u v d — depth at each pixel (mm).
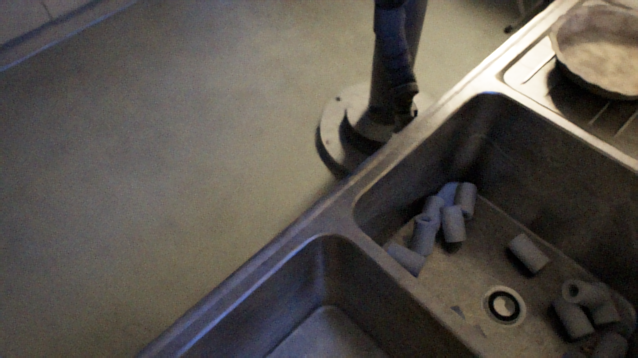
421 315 639
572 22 903
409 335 716
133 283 1595
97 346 1478
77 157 1918
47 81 2183
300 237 680
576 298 816
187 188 1813
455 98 829
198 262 1633
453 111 813
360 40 2283
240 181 1825
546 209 916
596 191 805
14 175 1874
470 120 894
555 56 892
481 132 920
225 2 2492
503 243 971
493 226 994
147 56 2263
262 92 2099
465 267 943
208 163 1880
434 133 802
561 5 970
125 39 2341
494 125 890
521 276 929
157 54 2269
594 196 814
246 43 2296
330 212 703
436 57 2197
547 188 883
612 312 839
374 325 813
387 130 1768
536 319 880
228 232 1697
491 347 584
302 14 2413
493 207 1021
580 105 819
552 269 935
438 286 922
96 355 1462
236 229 1703
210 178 1837
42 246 1687
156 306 1547
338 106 1972
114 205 1778
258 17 2410
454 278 931
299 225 690
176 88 2130
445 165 974
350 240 676
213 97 2091
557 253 955
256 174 1841
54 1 2158
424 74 2134
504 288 915
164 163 1886
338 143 1858
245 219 1726
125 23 2415
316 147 1910
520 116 833
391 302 693
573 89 842
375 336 845
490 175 979
